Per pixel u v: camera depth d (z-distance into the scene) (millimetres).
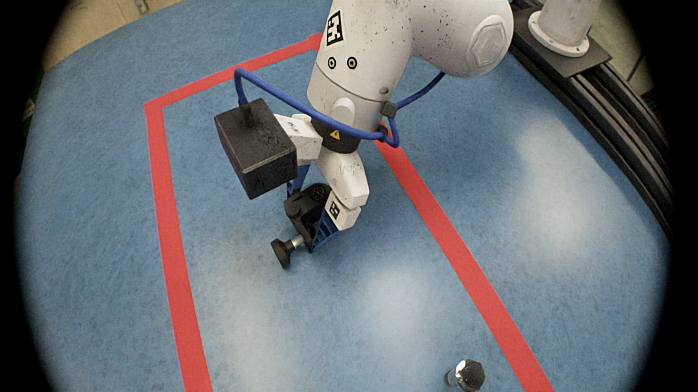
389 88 240
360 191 282
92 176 445
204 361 322
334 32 218
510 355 317
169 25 636
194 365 320
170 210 411
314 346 328
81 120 507
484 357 318
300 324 339
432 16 203
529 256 369
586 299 340
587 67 473
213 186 428
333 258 374
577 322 328
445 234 386
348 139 271
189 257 379
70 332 333
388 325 337
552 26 478
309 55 559
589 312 333
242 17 631
